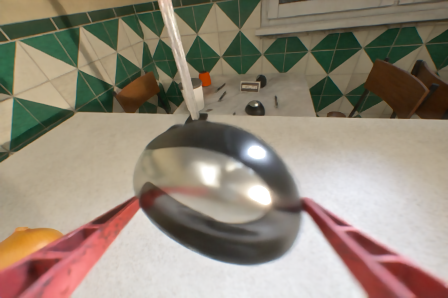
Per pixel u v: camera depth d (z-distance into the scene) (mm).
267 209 72
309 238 262
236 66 1264
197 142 76
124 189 374
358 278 59
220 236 87
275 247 89
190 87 461
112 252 280
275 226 80
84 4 854
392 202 287
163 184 77
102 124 600
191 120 527
